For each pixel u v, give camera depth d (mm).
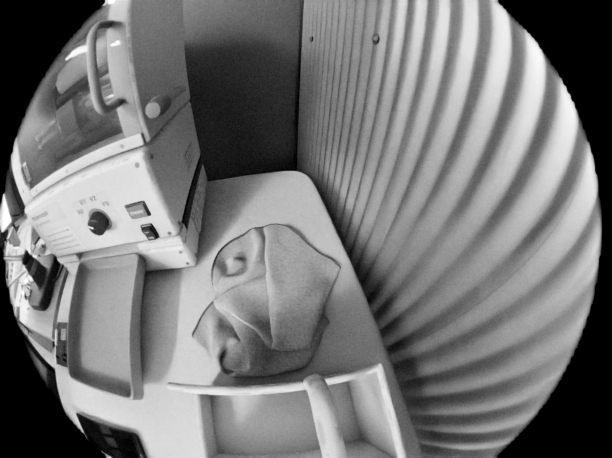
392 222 250
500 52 53
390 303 263
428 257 185
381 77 200
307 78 449
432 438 135
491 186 105
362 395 152
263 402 177
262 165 728
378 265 289
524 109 59
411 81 155
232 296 249
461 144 122
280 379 203
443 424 127
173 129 227
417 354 207
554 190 55
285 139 675
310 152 550
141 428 118
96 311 188
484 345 108
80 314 175
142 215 195
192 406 164
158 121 179
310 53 395
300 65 483
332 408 76
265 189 437
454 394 132
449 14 72
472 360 122
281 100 569
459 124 122
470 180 127
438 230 174
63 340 147
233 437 141
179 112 250
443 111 129
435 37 99
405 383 224
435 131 145
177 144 245
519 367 66
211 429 138
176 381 182
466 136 115
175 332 227
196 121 543
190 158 307
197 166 356
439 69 118
